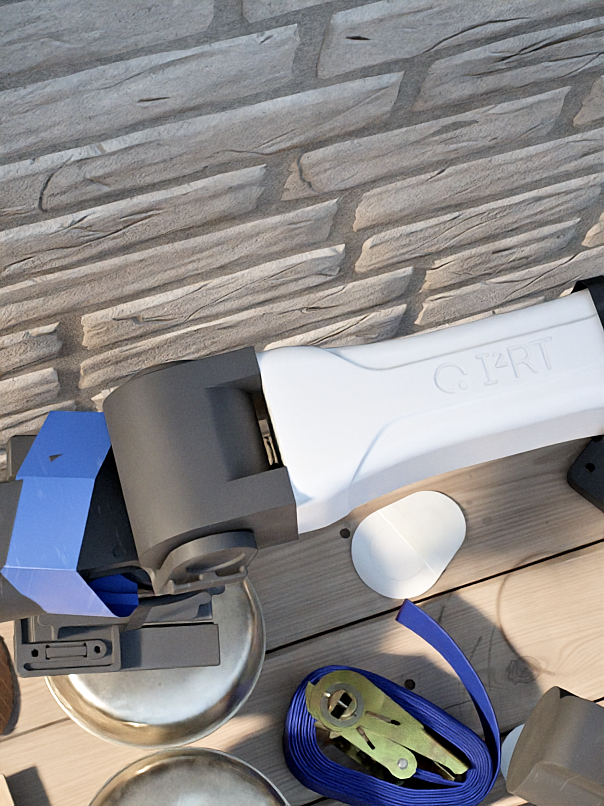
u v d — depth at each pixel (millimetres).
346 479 672
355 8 749
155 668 857
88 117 748
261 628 1000
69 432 731
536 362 683
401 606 1073
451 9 774
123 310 958
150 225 871
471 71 845
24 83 710
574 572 1115
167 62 734
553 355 684
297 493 668
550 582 1111
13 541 701
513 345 685
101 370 1036
